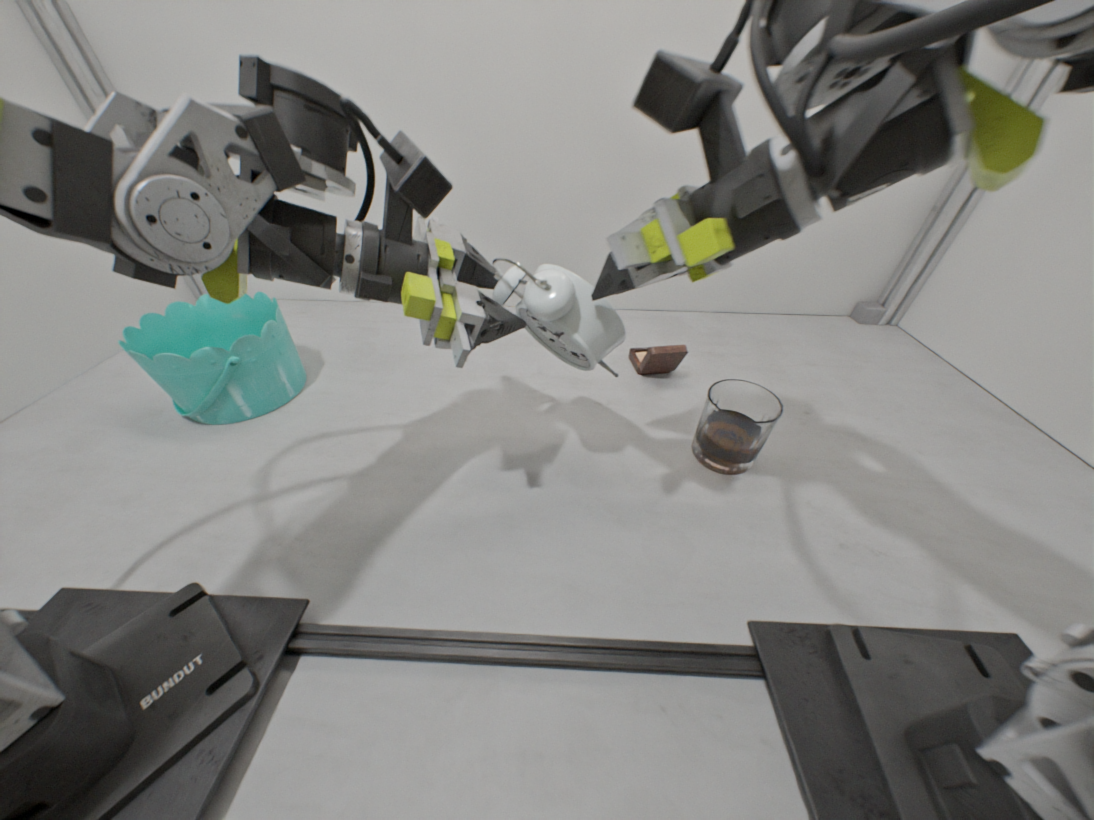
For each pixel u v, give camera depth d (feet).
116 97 0.716
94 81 2.029
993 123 0.581
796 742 0.896
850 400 2.031
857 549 1.371
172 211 0.653
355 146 1.003
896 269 2.557
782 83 0.733
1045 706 0.608
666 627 1.165
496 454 1.702
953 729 0.771
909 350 2.431
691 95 0.657
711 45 1.913
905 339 2.539
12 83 1.821
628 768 0.923
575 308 1.150
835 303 2.734
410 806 0.870
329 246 0.935
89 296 2.148
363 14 1.893
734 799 0.884
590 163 2.253
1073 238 1.776
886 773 0.833
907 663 0.993
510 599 1.223
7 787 0.686
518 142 2.202
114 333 2.275
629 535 1.402
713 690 1.044
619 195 2.353
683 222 0.814
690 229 0.755
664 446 1.753
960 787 0.750
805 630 1.082
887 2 0.560
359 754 0.936
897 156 0.653
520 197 2.383
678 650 1.058
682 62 0.668
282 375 1.878
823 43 0.626
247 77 0.791
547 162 2.259
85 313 2.133
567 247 2.563
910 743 0.860
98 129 0.709
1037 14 0.440
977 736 0.722
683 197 0.877
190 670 0.961
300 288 2.827
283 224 0.885
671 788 0.897
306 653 1.078
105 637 1.017
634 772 0.917
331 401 1.971
